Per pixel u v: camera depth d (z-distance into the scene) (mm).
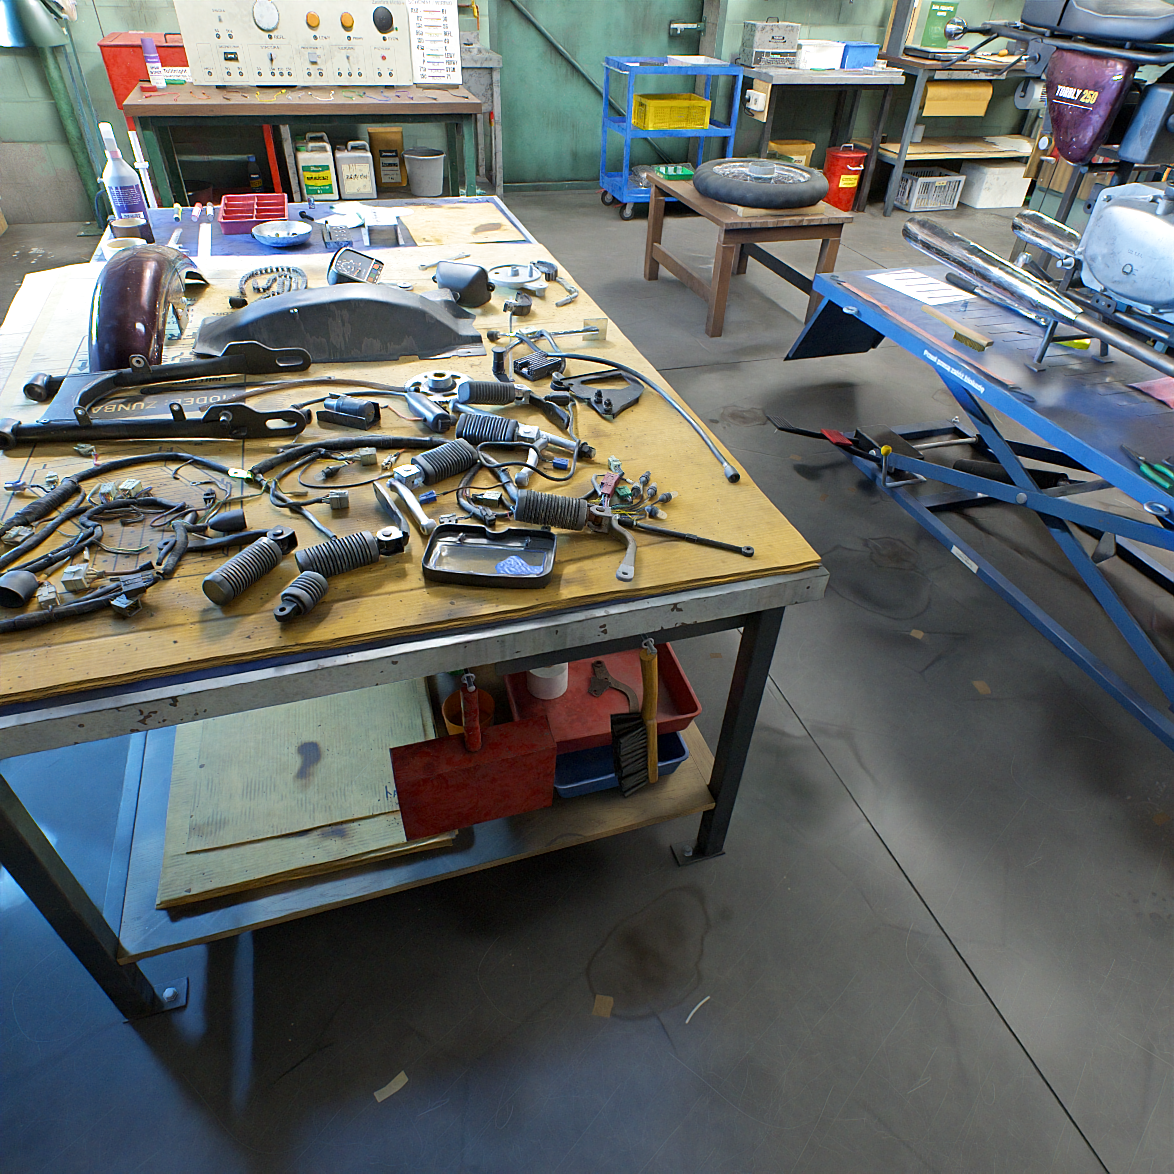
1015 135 5986
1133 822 1632
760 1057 1257
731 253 3351
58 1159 1118
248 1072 1212
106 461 1188
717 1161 1147
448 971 1342
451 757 1052
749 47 4859
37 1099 1173
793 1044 1274
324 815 1334
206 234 2107
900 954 1396
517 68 5003
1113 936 1438
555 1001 1311
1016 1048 1283
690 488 1194
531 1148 1150
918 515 2463
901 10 4902
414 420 1291
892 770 1712
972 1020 1314
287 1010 1283
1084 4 1830
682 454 1273
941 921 1447
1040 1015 1324
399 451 1229
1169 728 1798
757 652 1177
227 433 1239
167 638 900
